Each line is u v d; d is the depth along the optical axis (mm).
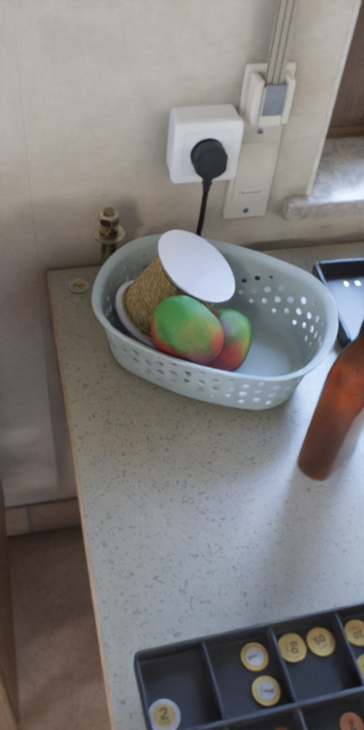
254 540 730
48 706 1312
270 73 818
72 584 1465
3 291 1013
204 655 602
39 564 1489
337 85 871
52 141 852
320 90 872
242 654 616
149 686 597
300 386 865
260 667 610
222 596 690
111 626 665
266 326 918
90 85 808
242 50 813
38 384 1180
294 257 1020
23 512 1461
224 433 814
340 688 605
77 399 835
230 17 782
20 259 976
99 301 819
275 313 908
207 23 782
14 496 1423
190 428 816
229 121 834
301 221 1025
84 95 816
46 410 1236
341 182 1016
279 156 933
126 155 886
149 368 815
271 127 890
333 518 751
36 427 1267
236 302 926
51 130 841
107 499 751
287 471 786
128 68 802
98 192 919
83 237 969
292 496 766
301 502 761
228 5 771
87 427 810
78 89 809
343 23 813
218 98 853
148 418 822
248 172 932
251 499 761
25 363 1136
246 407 820
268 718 580
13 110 813
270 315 913
